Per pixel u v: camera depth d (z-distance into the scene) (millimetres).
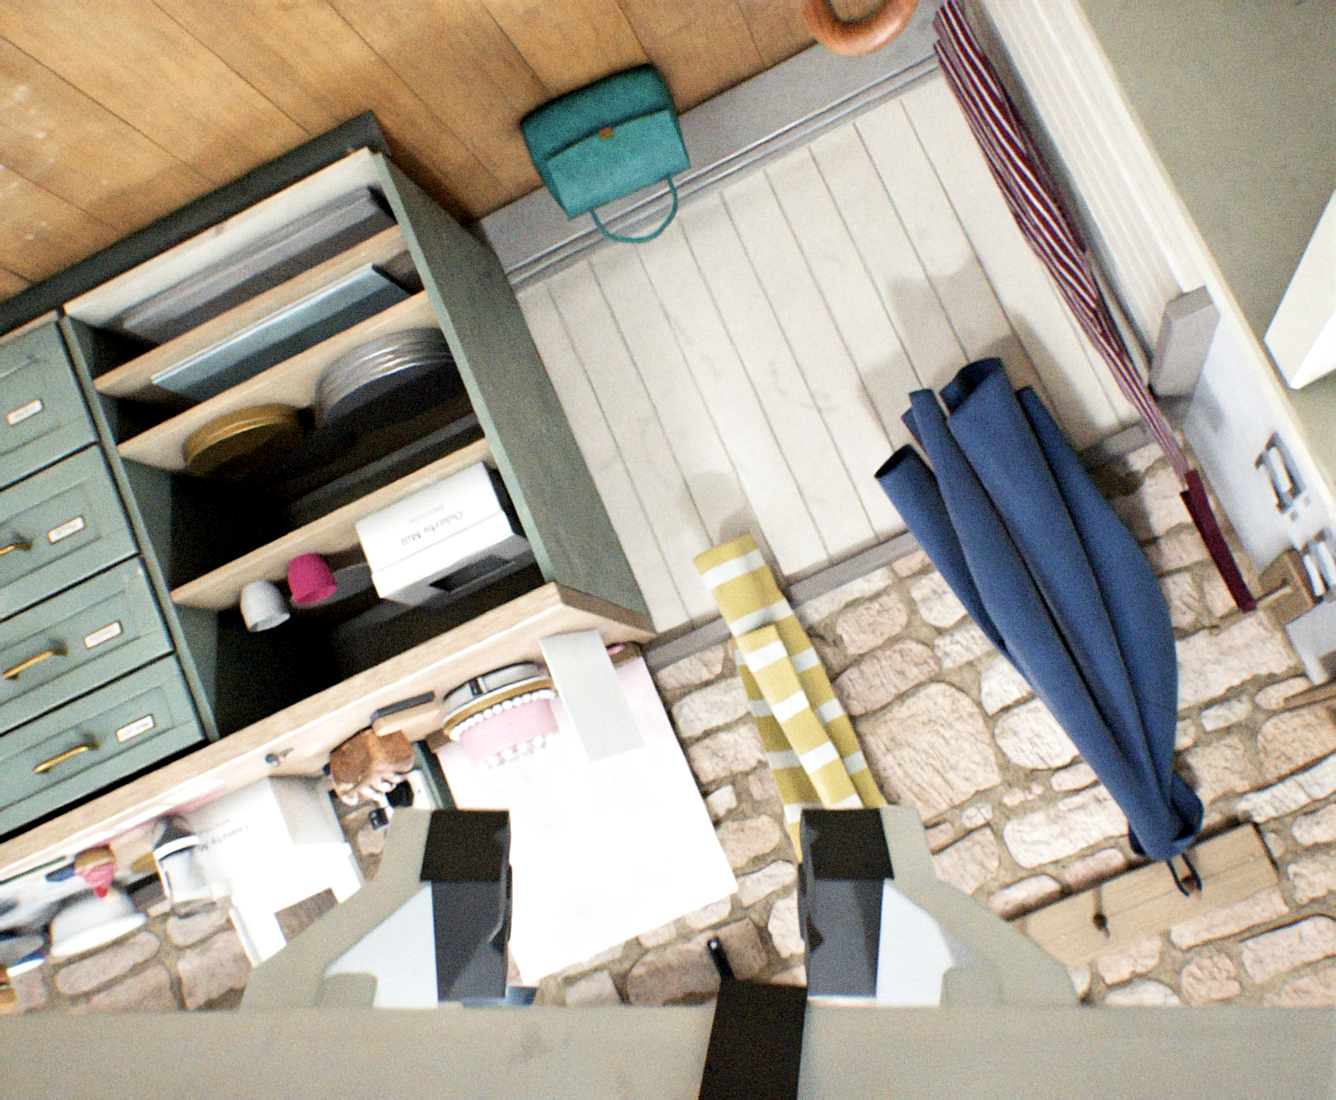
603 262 3291
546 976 3181
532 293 3315
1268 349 582
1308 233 584
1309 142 589
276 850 2813
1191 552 3019
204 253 2814
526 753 2882
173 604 2711
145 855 3061
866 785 2986
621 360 3254
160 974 3353
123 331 2957
